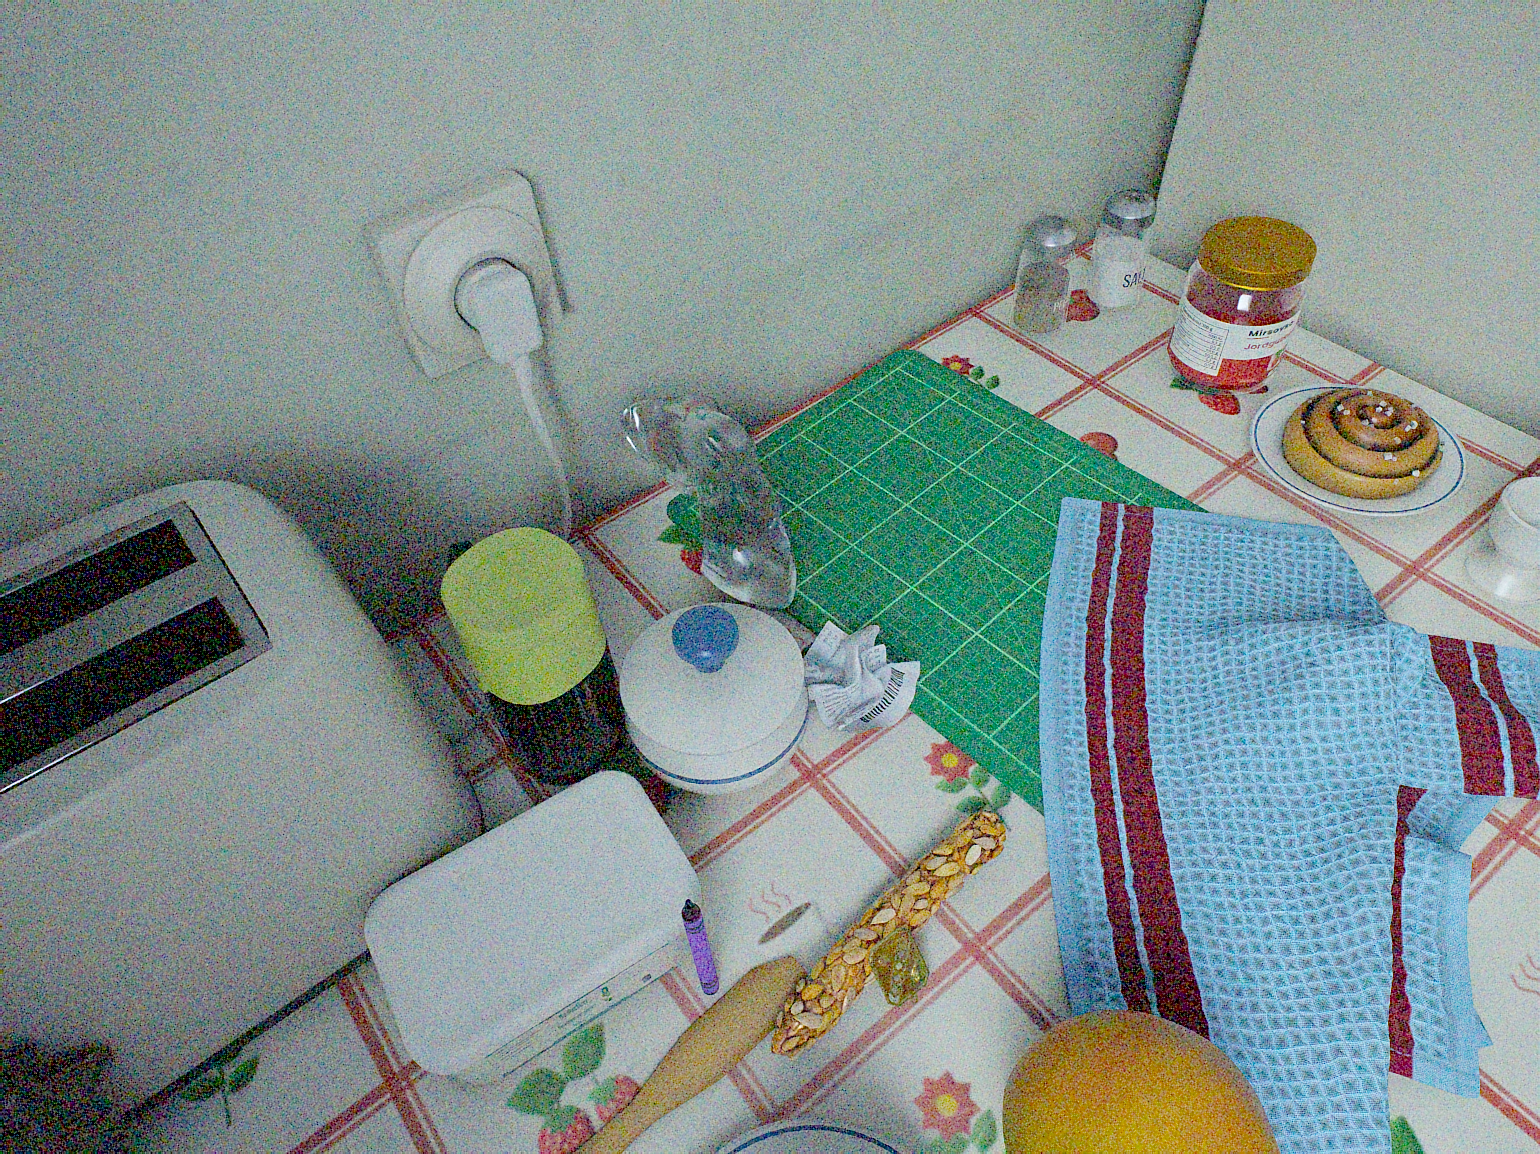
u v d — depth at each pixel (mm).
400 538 630
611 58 537
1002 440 714
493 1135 453
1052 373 762
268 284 496
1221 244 686
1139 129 859
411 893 466
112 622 408
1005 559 644
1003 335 795
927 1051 464
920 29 653
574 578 484
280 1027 489
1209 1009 459
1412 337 739
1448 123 657
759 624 538
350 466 580
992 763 552
